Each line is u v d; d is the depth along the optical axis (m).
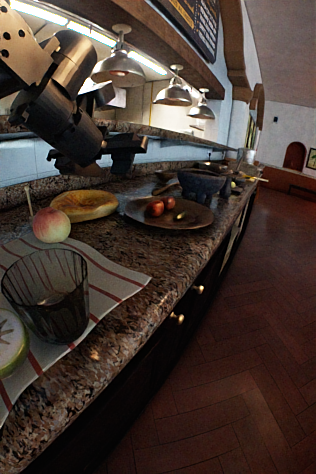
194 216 0.555
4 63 0.076
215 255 0.818
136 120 4.495
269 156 6.368
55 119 0.148
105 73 0.874
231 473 0.451
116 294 0.267
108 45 2.064
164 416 0.702
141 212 0.546
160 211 0.515
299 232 2.925
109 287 0.280
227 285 1.621
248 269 1.853
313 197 5.924
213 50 1.273
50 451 0.189
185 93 1.223
